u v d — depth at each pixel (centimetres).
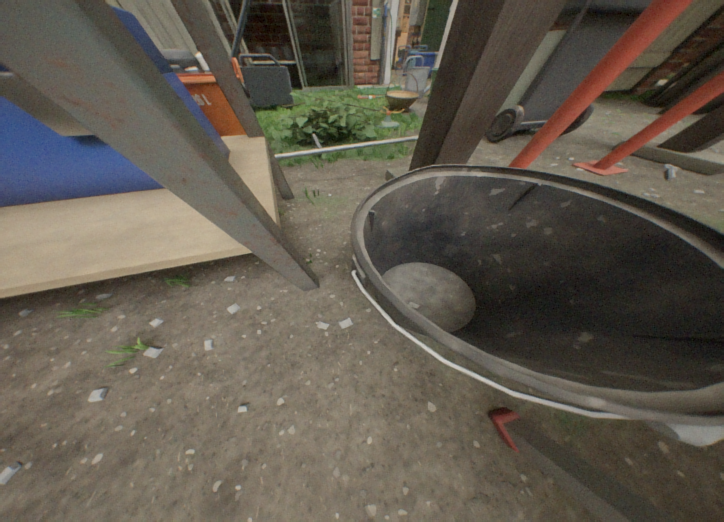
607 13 63.0
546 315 20.8
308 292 36.9
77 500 19.8
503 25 24.6
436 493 20.0
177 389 26.3
